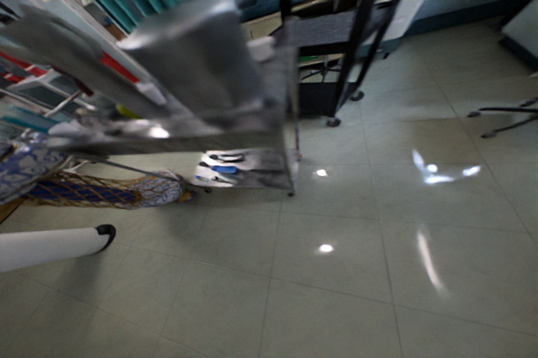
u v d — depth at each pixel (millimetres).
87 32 1809
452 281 635
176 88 196
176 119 228
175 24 131
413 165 912
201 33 140
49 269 1223
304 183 1034
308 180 1038
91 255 1186
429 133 988
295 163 869
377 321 632
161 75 179
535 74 979
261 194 1076
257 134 245
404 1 1052
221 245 963
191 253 987
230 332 735
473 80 1106
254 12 1210
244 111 195
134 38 146
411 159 933
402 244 738
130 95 233
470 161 845
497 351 527
